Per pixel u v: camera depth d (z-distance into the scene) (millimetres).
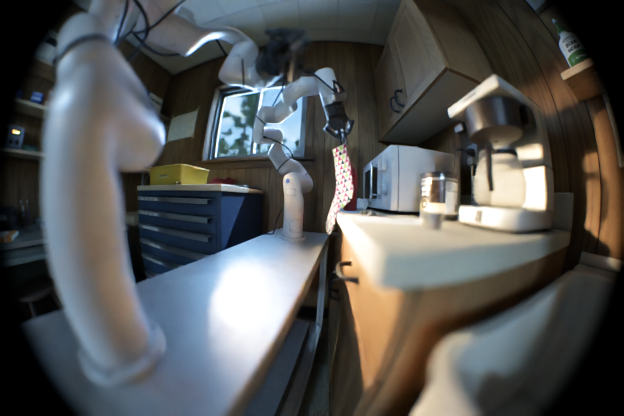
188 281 274
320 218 1127
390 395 133
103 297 58
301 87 481
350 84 1074
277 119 704
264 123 678
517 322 62
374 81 1055
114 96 59
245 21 789
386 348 134
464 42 275
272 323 204
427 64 390
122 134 87
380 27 817
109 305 61
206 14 611
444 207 369
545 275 97
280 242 671
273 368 471
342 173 605
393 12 634
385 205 609
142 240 682
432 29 290
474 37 262
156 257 697
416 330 128
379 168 607
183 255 647
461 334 83
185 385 73
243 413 81
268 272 381
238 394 85
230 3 577
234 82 339
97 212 65
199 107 1192
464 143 549
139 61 704
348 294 400
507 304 113
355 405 150
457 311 123
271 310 236
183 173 741
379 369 135
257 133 713
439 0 261
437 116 592
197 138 1200
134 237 835
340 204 599
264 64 260
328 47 1073
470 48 274
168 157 1239
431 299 126
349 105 1082
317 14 774
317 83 483
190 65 1152
